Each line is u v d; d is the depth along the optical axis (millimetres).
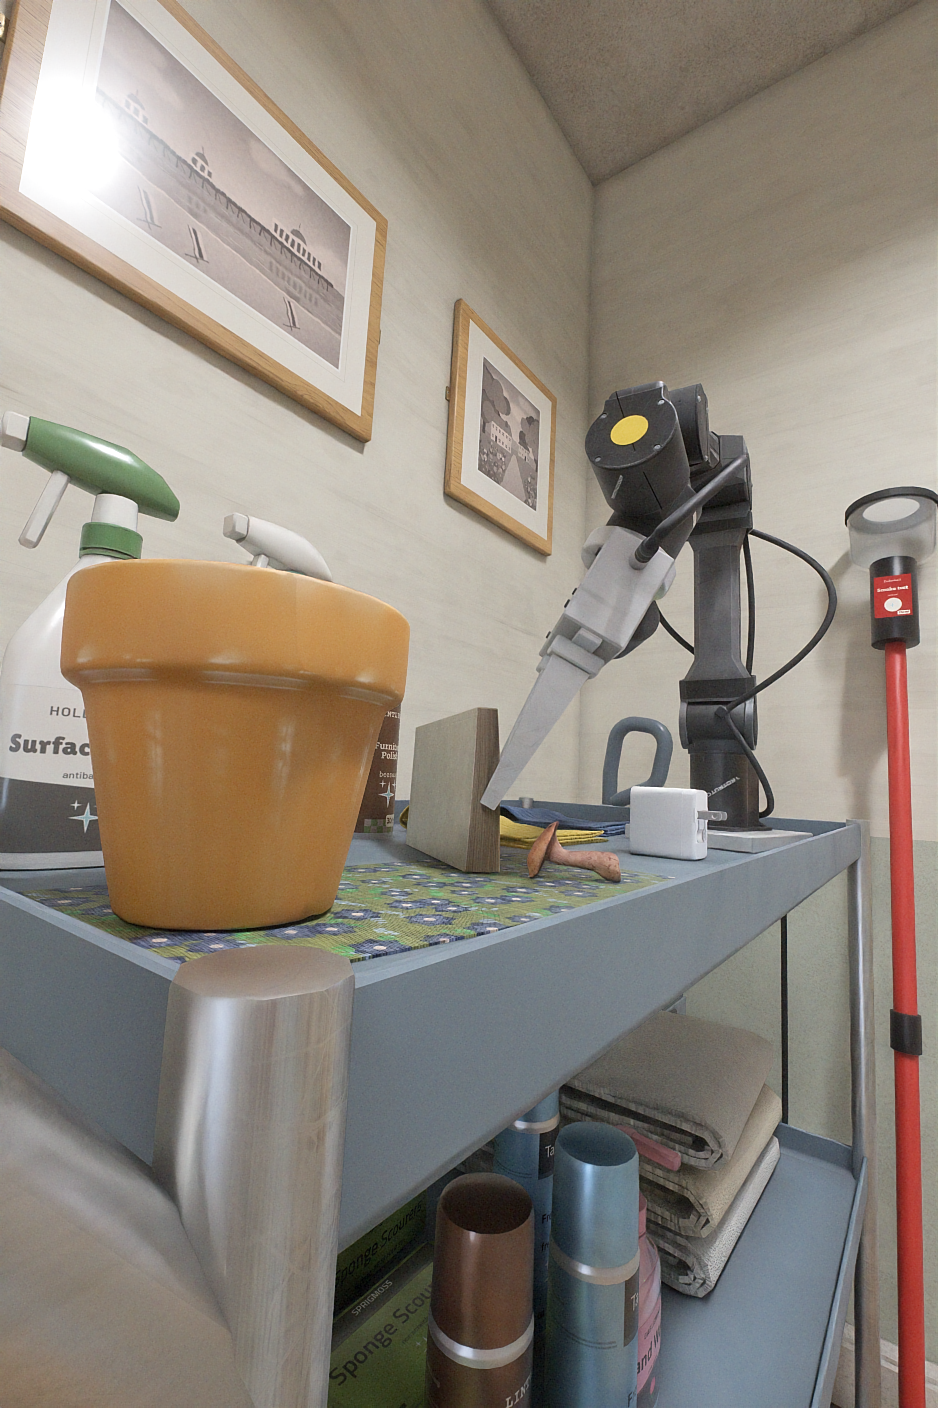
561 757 1333
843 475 1145
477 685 1096
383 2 959
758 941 1130
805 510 1177
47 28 561
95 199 591
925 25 1155
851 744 1082
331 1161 80
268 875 226
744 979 1135
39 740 335
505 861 457
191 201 671
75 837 342
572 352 1446
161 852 217
